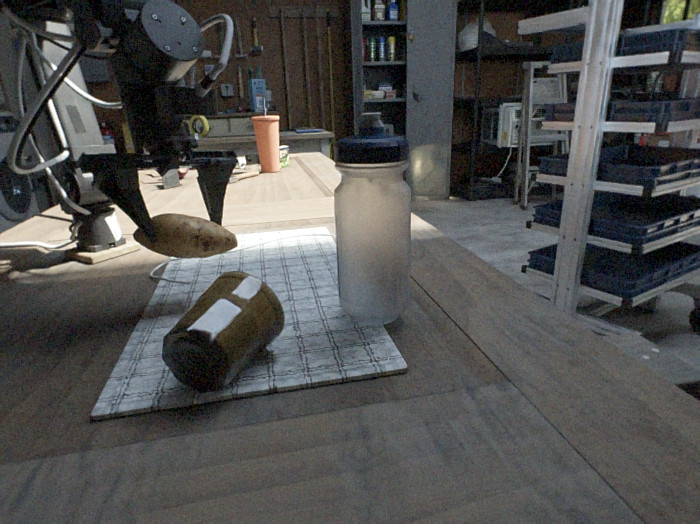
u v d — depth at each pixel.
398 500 0.239
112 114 3.900
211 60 4.001
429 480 0.250
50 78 0.464
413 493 0.242
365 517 0.230
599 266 1.752
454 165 4.797
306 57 4.049
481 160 4.841
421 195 4.374
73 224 0.673
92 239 0.673
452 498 0.239
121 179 0.428
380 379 0.360
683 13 3.886
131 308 0.509
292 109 4.277
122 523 0.232
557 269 1.592
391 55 3.948
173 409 0.334
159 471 0.264
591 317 1.575
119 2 0.454
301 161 1.720
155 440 0.288
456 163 4.795
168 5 0.427
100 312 0.502
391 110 4.453
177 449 0.281
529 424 0.290
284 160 1.628
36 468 0.269
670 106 1.270
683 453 0.262
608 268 1.728
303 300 0.501
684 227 1.534
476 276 0.535
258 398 0.343
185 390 0.348
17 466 0.272
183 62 0.429
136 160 0.463
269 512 0.235
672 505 0.229
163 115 0.448
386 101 4.048
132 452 0.280
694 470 0.250
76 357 0.411
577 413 0.298
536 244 2.975
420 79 3.992
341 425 0.296
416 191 4.334
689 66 1.440
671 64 1.293
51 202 4.088
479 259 0.591
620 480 0.245
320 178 1.294
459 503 0.235
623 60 1.306
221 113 3.733
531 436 0.280
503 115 4.014
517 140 3.979
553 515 0.227
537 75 4.584
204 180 0.525
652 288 1.540
